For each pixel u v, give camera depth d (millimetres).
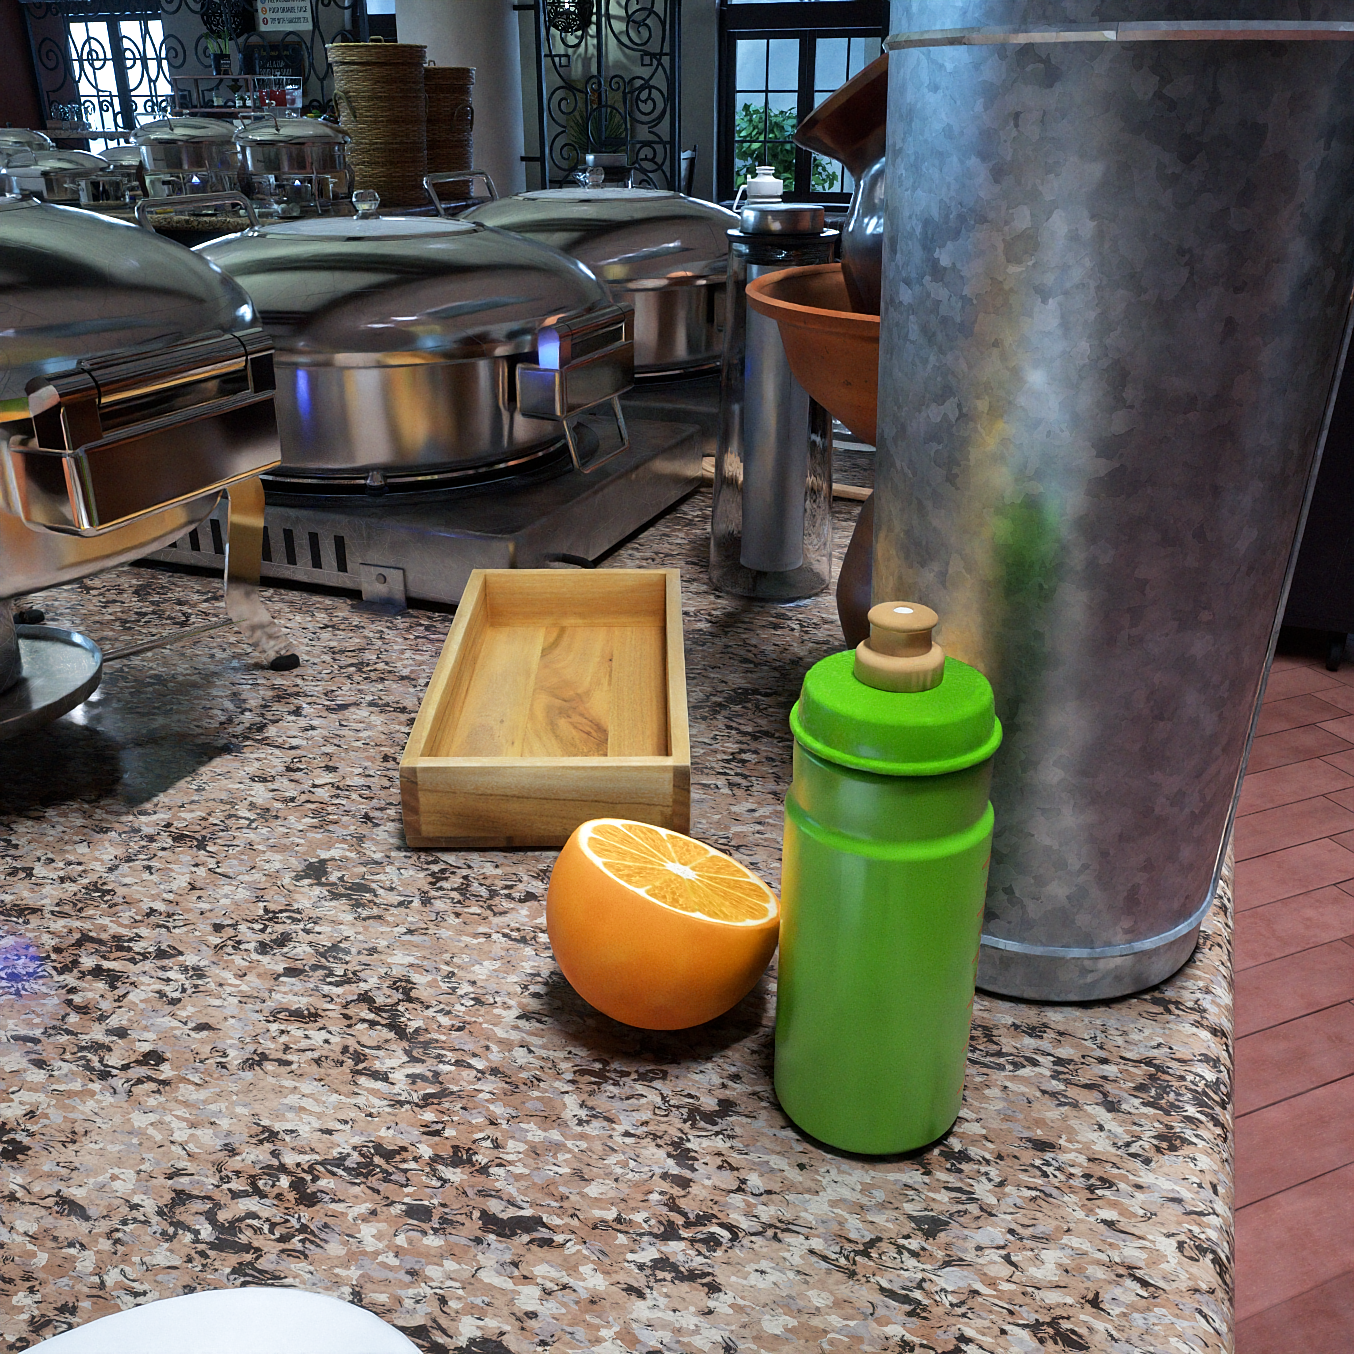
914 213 476
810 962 459
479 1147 490
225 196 1208
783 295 805
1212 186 418
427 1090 518
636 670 876
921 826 425
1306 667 3211
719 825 708
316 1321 400
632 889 504
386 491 1040
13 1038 548
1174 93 407
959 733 417
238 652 933
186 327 654
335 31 11019
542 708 820
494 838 679
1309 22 399
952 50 440
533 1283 433
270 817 717
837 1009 458
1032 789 522
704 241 1401
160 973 588
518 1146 490
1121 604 482
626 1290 431
